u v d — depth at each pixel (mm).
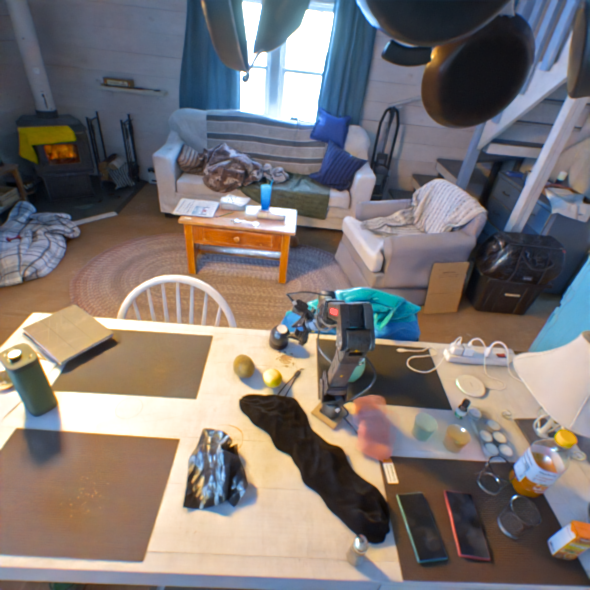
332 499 920
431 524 900
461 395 1266
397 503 944
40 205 3720
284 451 1023
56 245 3008
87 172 3798
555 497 1001
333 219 3791
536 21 2787
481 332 2768
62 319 1321
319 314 1170
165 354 1282
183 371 1228
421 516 913
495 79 874
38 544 797
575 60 682
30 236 2944
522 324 2904
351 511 888
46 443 981
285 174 3709
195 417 1093
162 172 3505
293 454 1016
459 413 1169
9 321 2371
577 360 946
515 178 3540
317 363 1319
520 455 1097
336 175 3679
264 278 3062
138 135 4273
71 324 1304
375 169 4163
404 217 3134
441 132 4243
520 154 3542
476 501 969
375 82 3949
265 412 1083
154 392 1149
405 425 1143
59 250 3046
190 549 819
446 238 2645
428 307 2870
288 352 1353
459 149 4354
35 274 2747
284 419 1088
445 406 1217
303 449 1023
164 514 871
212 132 3851
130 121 3973
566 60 2472
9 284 2643
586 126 3175
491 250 2747
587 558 884
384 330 1479
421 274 2772
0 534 805
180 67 3875
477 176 4543
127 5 3573
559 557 874
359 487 942
